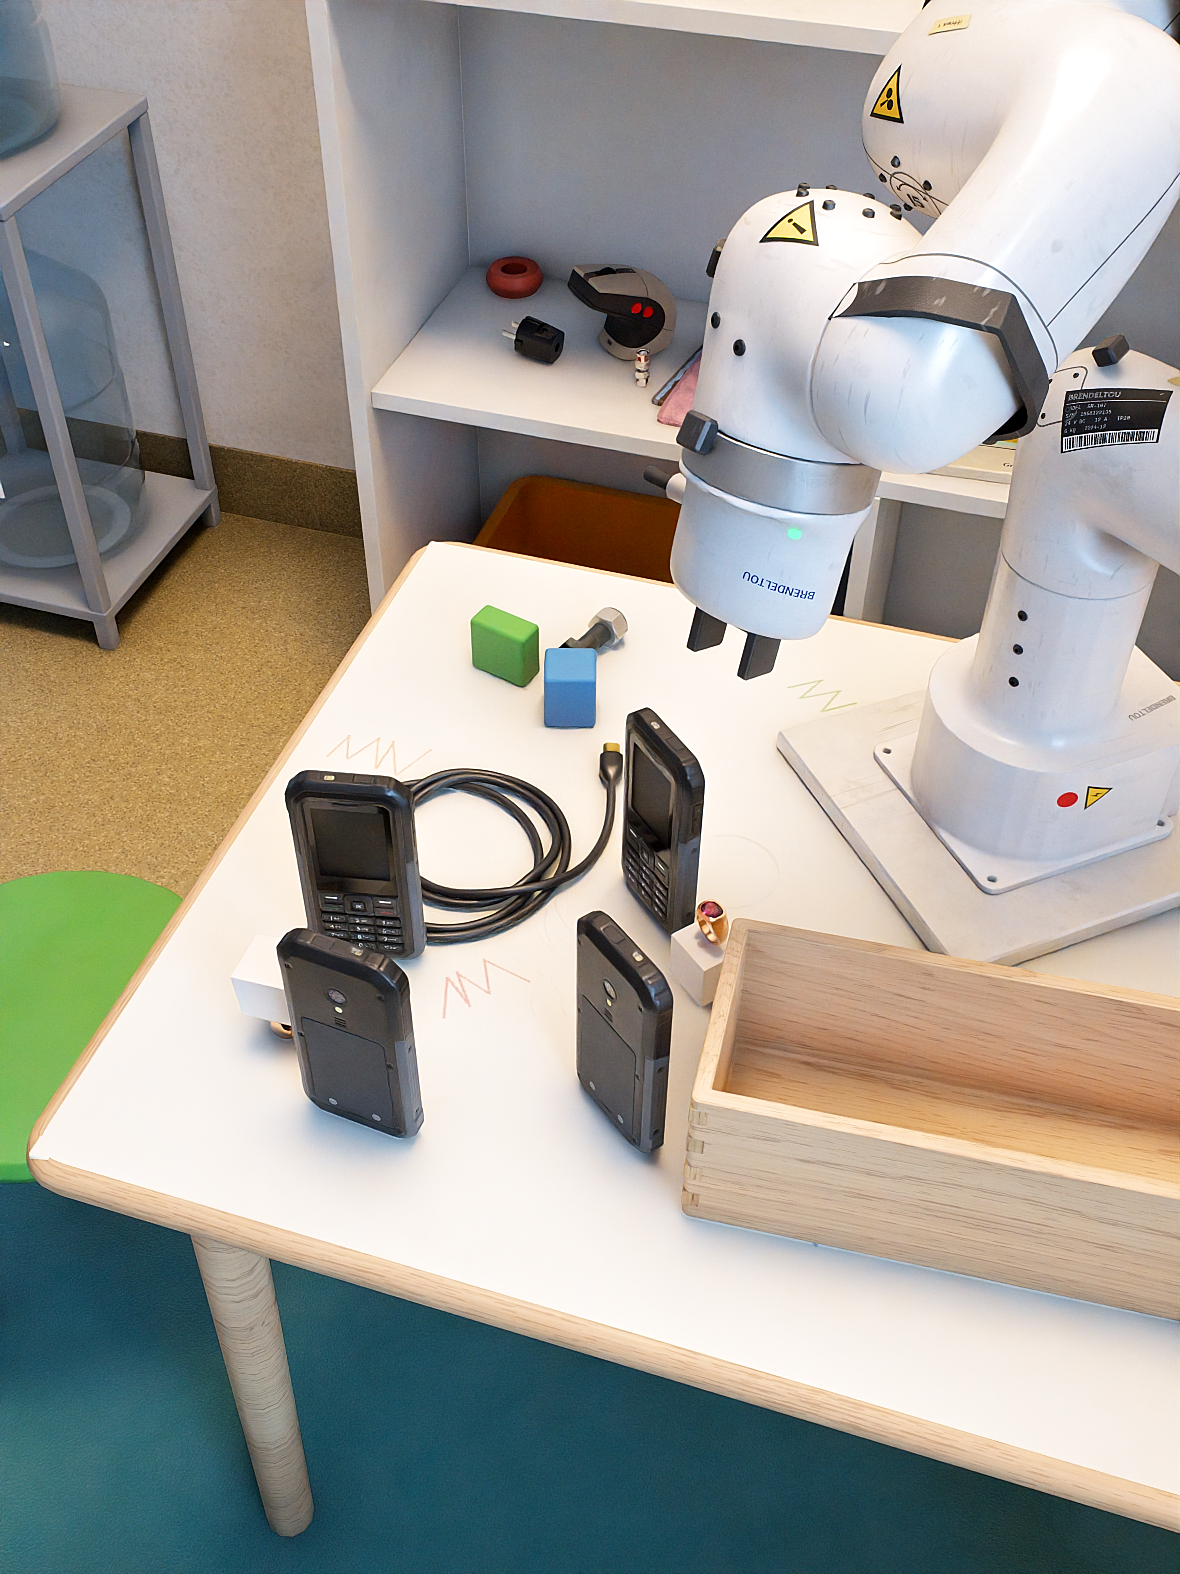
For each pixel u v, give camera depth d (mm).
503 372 1565
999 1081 808
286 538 2050
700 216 1608
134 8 1663
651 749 823
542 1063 835
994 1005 770
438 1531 1169
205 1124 808
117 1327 1280
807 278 560
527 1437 1219
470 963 883
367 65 1382
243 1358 980
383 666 1062
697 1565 1154
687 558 648
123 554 1929
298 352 1889
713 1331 730
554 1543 1164
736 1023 825
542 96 1575
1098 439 751
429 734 1015
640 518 1851
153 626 1921
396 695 1041
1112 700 873
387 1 1393
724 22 1202
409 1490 1190
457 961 884
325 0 1284
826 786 963
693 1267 753
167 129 1745
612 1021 748
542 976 876
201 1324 1283
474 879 927
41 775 1738
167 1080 826
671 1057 838
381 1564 1153
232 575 1994
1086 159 526
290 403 1943
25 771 1742
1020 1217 708
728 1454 1211
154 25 1669
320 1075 784
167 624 1924
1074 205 530
